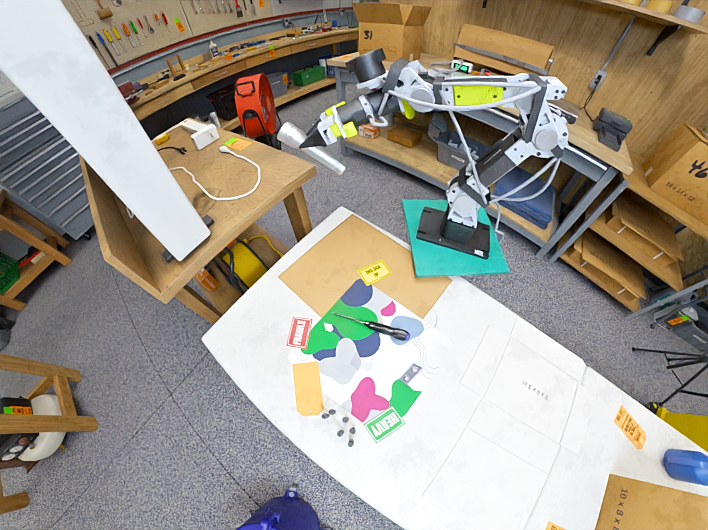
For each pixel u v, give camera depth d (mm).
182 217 456
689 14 441
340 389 497
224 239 578
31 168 1090
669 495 219
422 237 639
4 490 686
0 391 986
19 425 586
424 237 639
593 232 1398
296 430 452
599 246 1330
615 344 1176
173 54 1721
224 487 886
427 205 715
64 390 919
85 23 1041
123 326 1318
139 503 787
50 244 1531
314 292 617
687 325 1057
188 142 873
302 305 600
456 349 535
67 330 1281
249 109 1773
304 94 3154
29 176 1100
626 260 1266
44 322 1309
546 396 456
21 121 943
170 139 923
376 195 1854
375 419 462
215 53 1967
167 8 1393
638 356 1114
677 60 625
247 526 557
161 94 1557
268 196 632
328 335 559
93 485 794
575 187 1510
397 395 488
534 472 373
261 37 2281
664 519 205
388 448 432
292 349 544
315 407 477
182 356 1234
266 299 609
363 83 371
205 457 956
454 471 396
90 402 1032
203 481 890
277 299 609
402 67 329
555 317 1310
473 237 639
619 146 774
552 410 437
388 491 385
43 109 171
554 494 344
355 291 615
